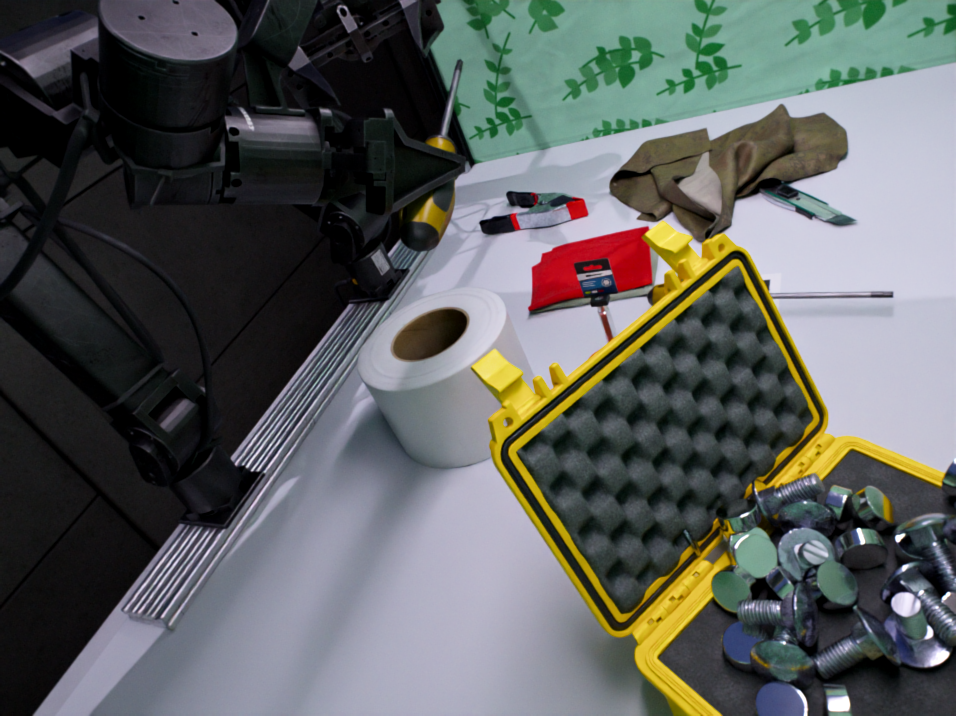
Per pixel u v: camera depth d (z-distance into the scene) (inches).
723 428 16.09
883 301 23.95
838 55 37.91
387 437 28.13
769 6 37.52
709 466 15.61
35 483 55.58
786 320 25.00
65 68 13.93
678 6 39.10
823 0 36.45
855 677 12.72
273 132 15.27
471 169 49.97
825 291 25.48
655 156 38.59
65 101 13.95
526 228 38.90
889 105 35.01
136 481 63.06
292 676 20.45
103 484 60.14
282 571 24.15
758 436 16.39
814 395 17.08
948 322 22.10
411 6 23.36
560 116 45.94
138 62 11.93
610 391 14.61
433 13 24.57
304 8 14.99
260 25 14.59
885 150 31.73
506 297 33.60
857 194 29.72
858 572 14.27
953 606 12.70
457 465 25.02
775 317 16.54
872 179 30.22
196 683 21.54
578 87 44.22
